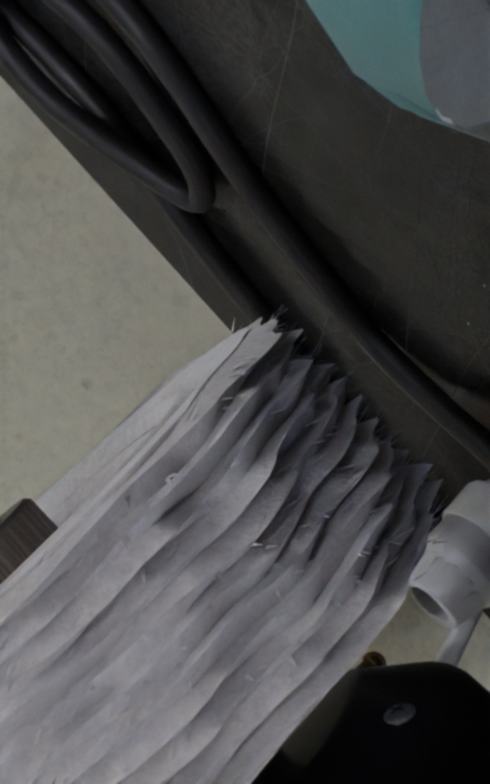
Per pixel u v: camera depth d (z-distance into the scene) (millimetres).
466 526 471
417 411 490
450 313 433
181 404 303
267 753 266
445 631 561
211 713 264
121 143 484
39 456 533
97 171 537
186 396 309
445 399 460
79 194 543
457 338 440
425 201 402
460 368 451
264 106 427
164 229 531
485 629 565
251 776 267
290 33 392
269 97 421
